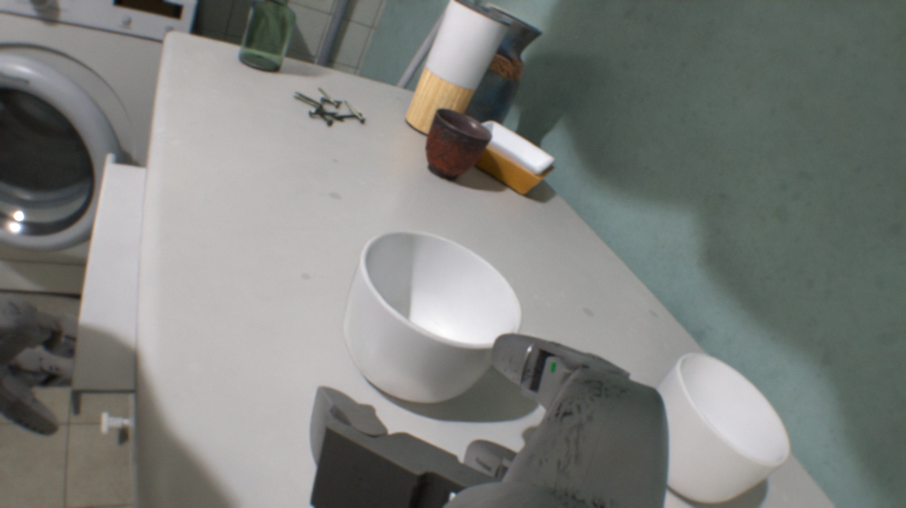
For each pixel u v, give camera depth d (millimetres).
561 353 213
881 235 481
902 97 461
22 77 762
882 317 474
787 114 580
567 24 921
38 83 777
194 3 903
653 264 740
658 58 750
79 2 802
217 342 283
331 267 386
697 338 669
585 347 449
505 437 321
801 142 565
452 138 573
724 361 633
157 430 225
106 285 298
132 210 363
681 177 709
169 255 319
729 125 649
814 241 547
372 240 303
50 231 965
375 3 1607
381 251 324
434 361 265
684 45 711
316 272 373
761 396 361
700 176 684
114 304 290
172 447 221
